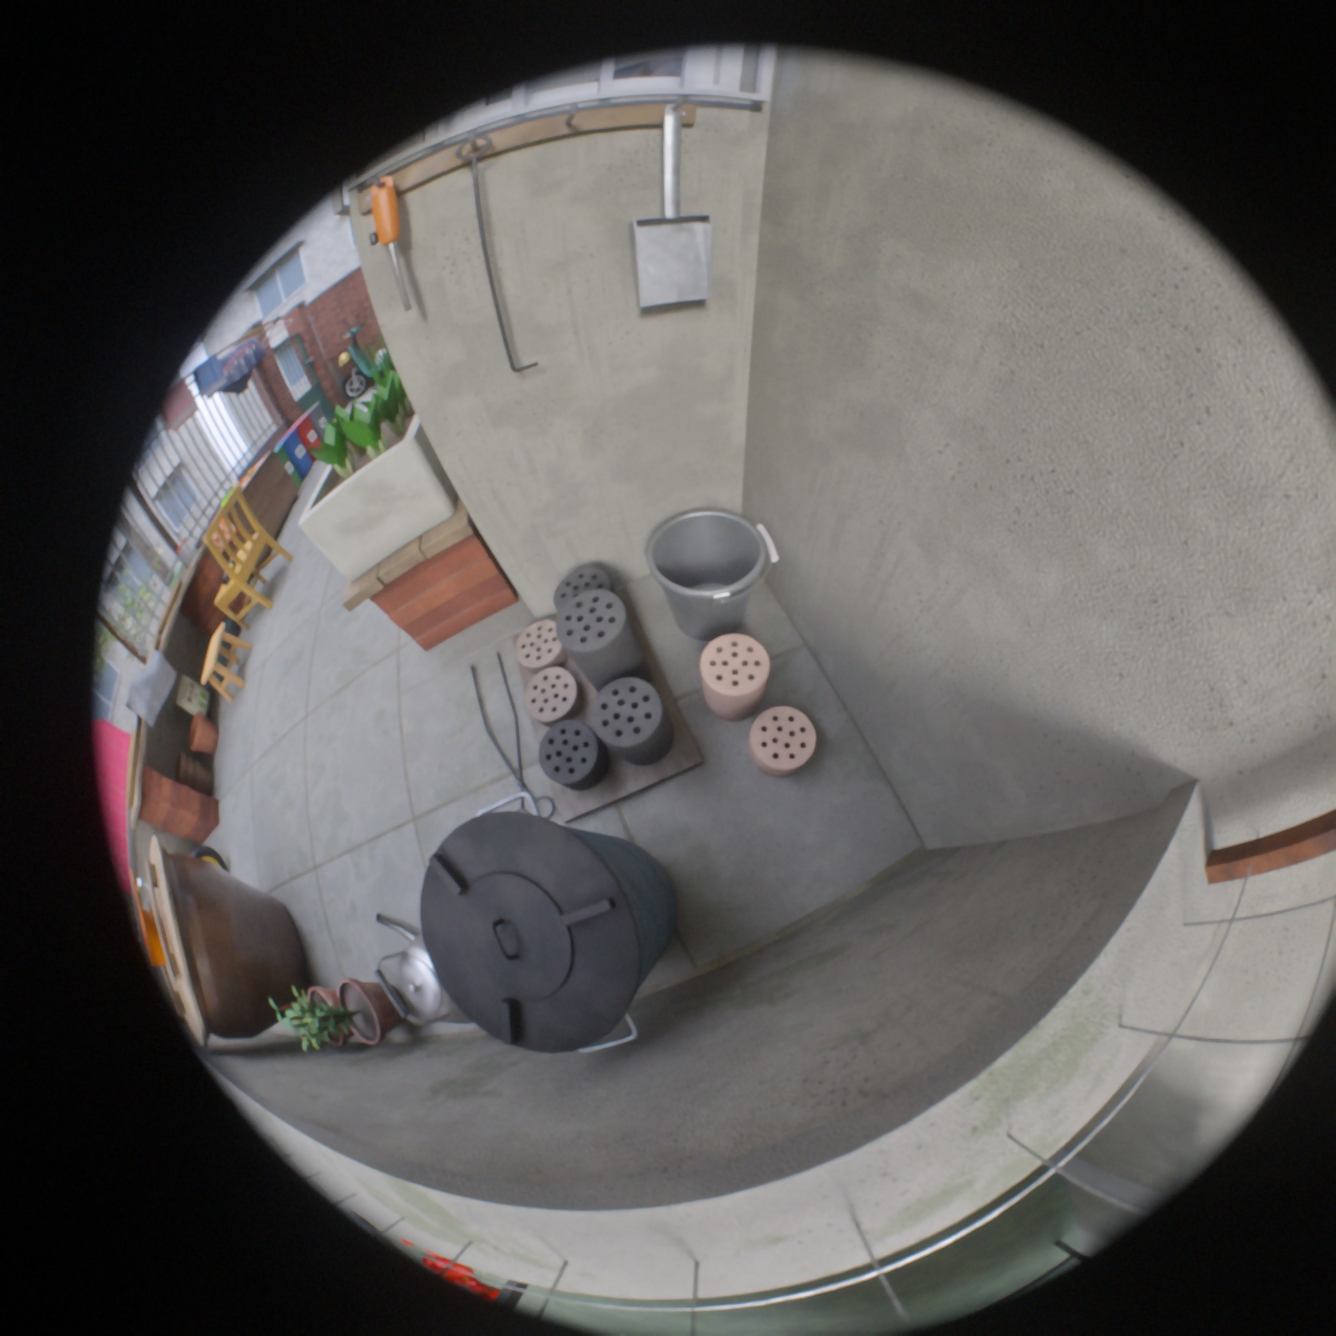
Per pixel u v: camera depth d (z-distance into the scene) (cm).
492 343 30.4
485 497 52.3
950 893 42.1
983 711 44.1
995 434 25.7
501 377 36.0
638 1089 23.6
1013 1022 13.2
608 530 74.5
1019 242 9.5
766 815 72.5
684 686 81.7
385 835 63.0
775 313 39.6
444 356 27.6
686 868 67.8
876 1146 9.3
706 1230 6.1
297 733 68.4
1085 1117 7.5
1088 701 28.5
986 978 20.8
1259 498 6.2
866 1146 9.4
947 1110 10.0
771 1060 23.7
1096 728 28.3
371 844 61.4
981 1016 16.9
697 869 67.9
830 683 83.9
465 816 67.6
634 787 71.1
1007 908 29.0
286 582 92.7
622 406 51.3
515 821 35.6
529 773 72.5
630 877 41.9
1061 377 16.5
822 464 52.1
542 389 41.5
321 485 37.3
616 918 32.9
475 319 25.6
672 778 74.3
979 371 22.8
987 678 41.4
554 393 43.2
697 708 80.0
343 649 80.7
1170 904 13.6
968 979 22.2
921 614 48.4
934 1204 6.3
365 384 203.6
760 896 66.5
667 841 69.6
